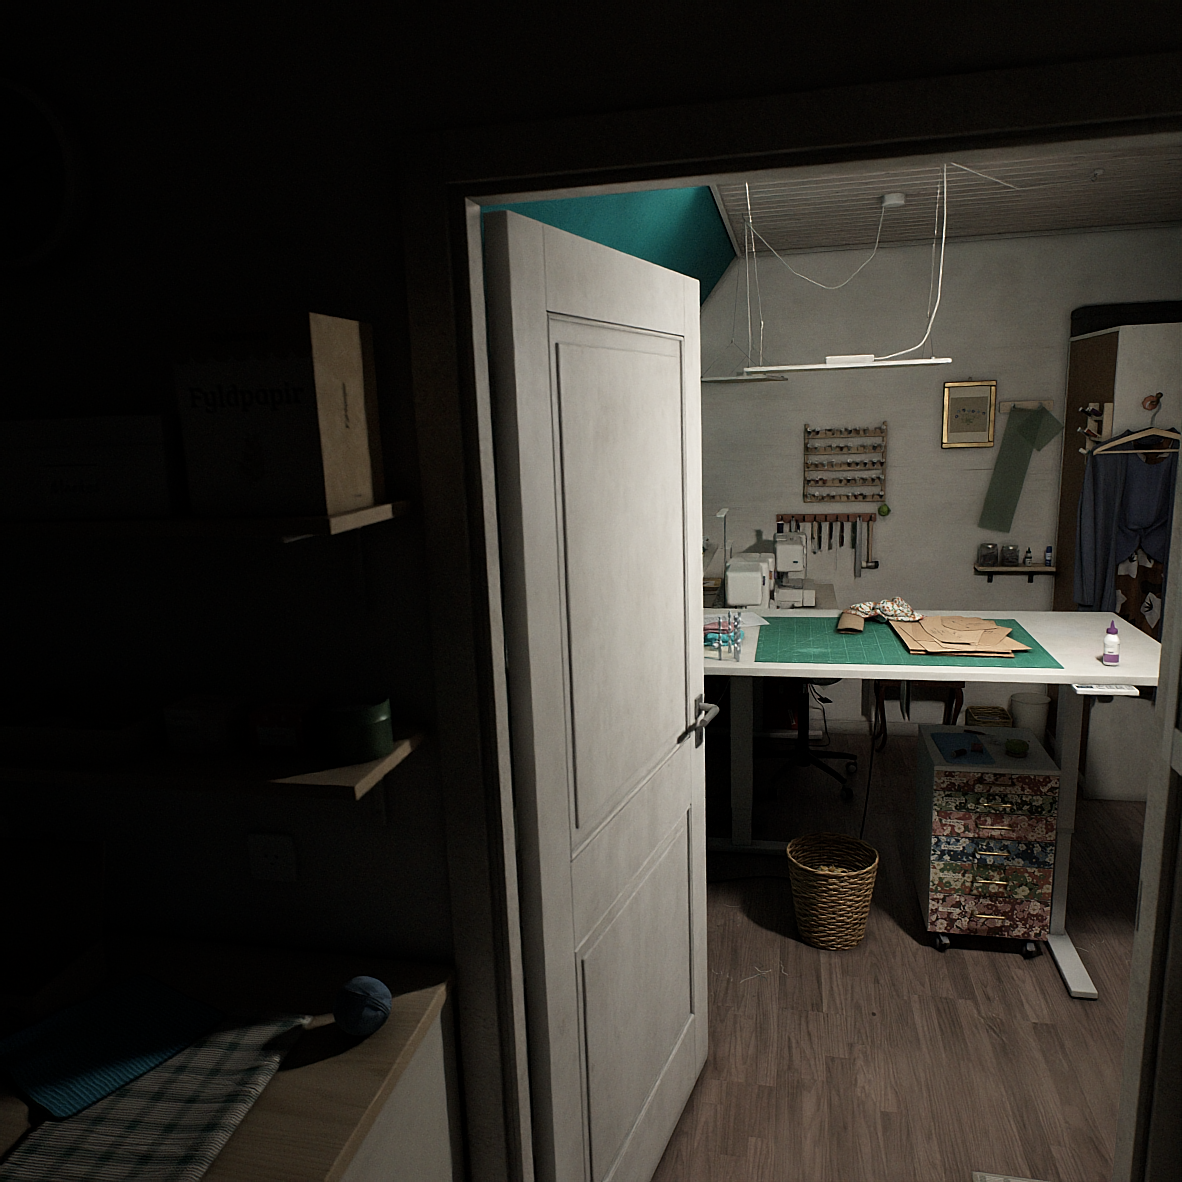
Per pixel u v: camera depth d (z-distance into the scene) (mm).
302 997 1408
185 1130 1139
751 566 3659
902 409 4627
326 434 1134
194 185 1317
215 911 1575
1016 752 2912
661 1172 2179
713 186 3144
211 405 1144
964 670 2549
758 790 4224
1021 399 4501
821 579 4886
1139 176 3306
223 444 1151
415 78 1221
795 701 4979
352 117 1249
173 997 1409
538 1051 1611
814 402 4710
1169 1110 1274
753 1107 2370
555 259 1471
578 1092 1727
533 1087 1632
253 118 1278
